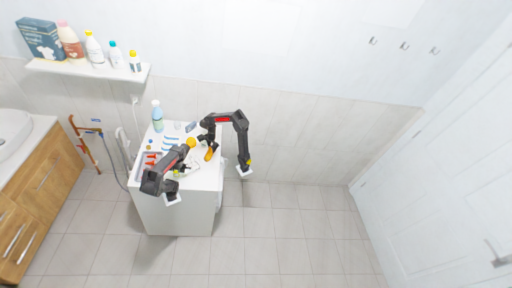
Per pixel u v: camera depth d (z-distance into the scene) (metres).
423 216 1.713
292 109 1.770
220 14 1.243
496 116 1.327
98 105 1.673
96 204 2.043
